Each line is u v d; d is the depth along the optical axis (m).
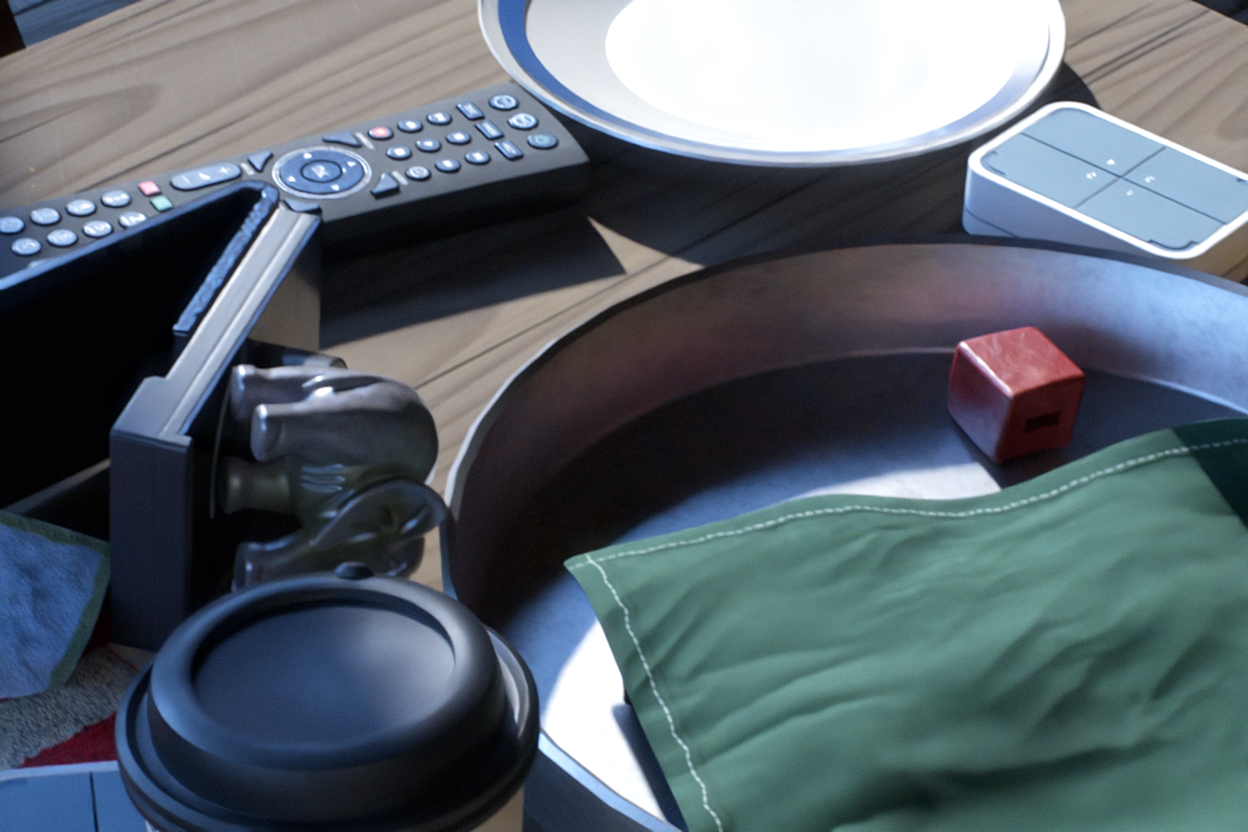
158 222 0.998
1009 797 0.896
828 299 1.069
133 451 0.916
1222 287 1.050
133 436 0.914
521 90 1.164
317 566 0.939
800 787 0.882
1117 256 1.060
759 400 1.060
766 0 1.251
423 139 1.135
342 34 1.234
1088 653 0.925
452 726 0.676
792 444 1.042
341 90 1.204
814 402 1.060
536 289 1.110
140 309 1.007
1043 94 1.217
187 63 1.215
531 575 0.988
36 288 0.972
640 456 1.035
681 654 0.921
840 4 1.251
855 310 1.073
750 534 0.962
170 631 0.946
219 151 1.169
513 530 1.005
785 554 0.954
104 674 0.946
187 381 0.936
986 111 1.168
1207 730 0.917
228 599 0.713
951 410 1.050
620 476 1.027
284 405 0.918
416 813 0.669
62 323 0.986
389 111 1.194
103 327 0.999
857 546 0.957
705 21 1.238
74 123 1.181
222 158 1.166
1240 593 0.952
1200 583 0.950
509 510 1.007
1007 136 1.146
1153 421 1.058
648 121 1.170
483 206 1.124
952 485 1.029
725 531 0.964
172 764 0.681
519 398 1.002
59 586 0.941
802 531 0.961
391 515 0.937
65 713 0.933
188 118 1.186
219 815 0.673
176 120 1.184
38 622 0.932
